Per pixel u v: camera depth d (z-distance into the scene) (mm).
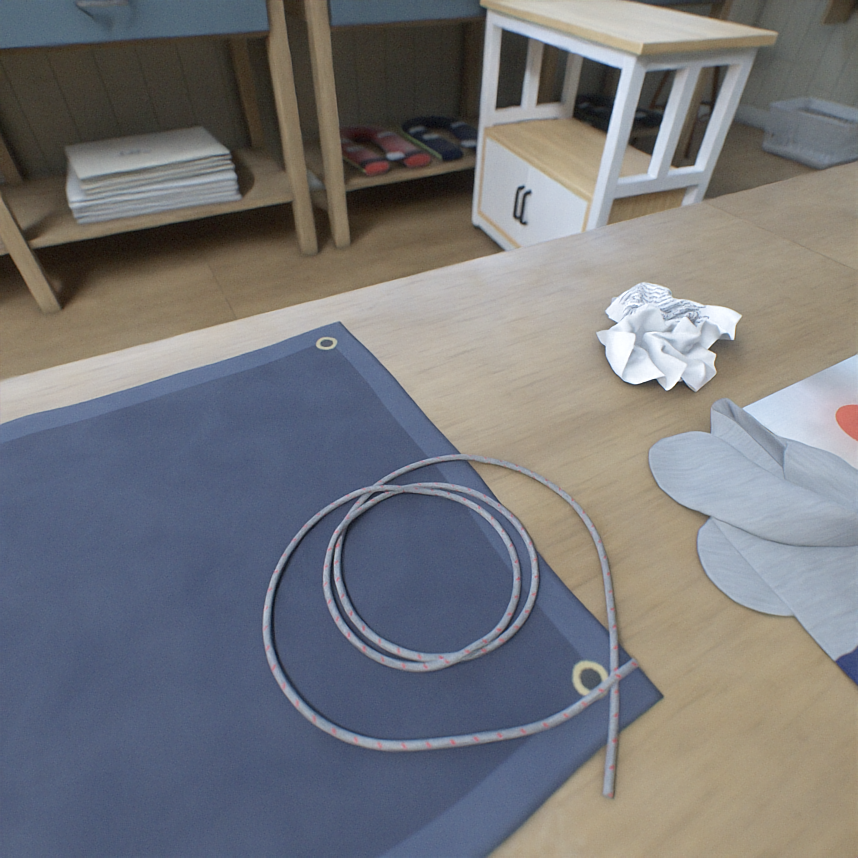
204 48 1933
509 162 1810
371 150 2170
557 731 298
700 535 393
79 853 258
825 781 285
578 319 596
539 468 439
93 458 438
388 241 2084
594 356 548
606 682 310
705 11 2850
